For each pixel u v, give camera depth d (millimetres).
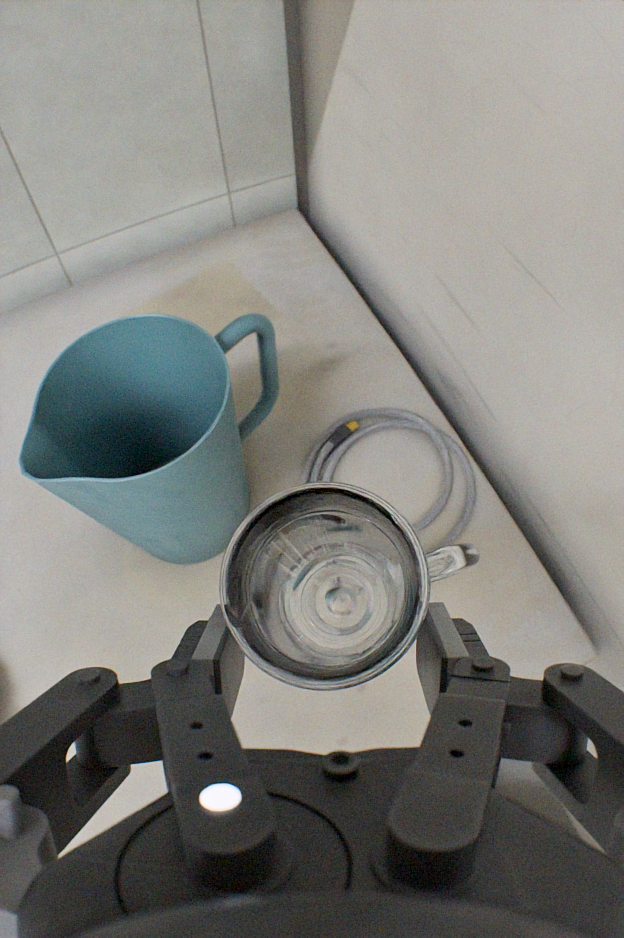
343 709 413
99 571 470
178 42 468
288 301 611
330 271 633
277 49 513
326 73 507
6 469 520
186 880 66
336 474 510
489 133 341
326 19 458
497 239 385
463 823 67
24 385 568
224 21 469
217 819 69
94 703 109
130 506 353
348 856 72
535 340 394
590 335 337
